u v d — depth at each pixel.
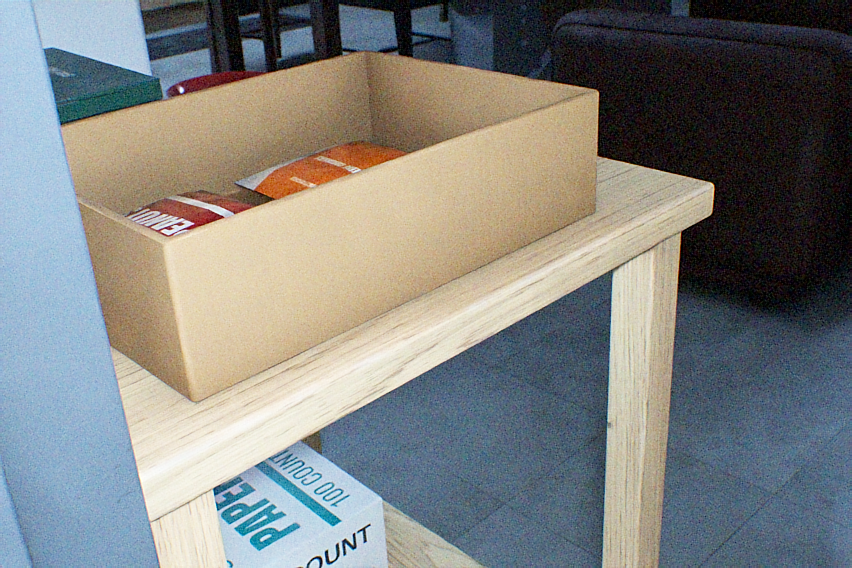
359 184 0.459
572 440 1.670
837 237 1.938
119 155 0.599
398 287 0.498
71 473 0.322
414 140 0.708
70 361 0.311
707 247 2.068
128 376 0.453
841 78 1.768
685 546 1.412
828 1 2.341
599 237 0.572
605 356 1.925
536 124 0.541
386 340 0.471
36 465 0.312
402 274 0.498
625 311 0.681
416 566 0.979
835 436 1.637
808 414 1.701
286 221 0.434
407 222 0.490
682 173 2.046
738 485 1.533
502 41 2.914
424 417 1.761
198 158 0.640
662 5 2.529
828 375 1.814
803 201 1.883
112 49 0.919
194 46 5.085
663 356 0.695
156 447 0.398
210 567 0.440
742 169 1.938
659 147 2.055
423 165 0.486
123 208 0.611
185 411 0.422
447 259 0.520
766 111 1.864
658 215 0.606
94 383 0.319
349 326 0.481
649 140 2.066
